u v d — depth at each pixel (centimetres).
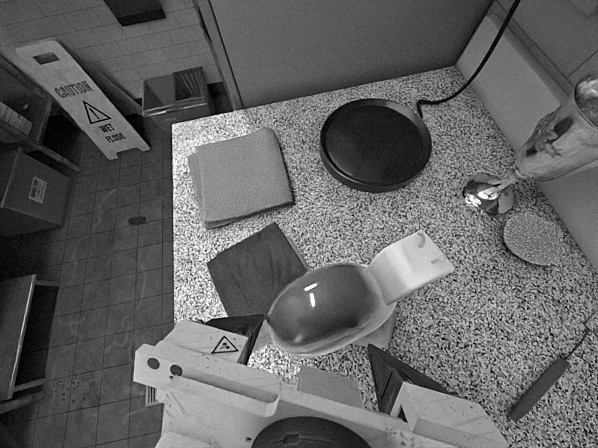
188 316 31.4
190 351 11.5
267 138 37.5
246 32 34.1
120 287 125.2
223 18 32.0
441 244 32.5
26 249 137.2
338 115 39.8
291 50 37.8
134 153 157.3
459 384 26.7
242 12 31.8
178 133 43.0
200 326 13.5
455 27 39.5
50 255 134.7
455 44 42.5
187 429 10.0
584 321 28.0
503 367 27.0
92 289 125.8
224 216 33.9
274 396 10.3
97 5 113.2
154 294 122.6
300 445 8.0
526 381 26.4
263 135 37.8
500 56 35.9
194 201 37.6
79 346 116.0
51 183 139.3
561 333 27.8
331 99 43.4
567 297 29.1
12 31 115.9
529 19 32.9
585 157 21.1
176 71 148.8
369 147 37.1
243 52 36.6
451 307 29.6
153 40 131.0
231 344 12.6
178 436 10.0
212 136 42.2
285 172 36.6
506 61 35.2
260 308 30.3
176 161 40.7
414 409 11.2
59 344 117.0
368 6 34.1
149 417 103.4
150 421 102.8
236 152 37.8
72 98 124.5
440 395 12.3
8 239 140.4
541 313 28.6
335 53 39.6
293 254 31.8
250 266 32.3
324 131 38.4
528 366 26.8
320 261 32.8
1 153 123.9
